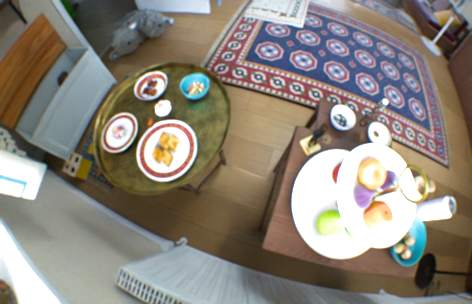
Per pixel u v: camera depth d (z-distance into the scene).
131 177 0.618
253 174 1.086
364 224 0.312
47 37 0.779
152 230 0.989
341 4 1.752
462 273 0.471
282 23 1.522
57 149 0.978
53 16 0.785
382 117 1.188
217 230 0.988
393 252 0.409
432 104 1.243
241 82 1.291
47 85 0.993
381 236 0.294
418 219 0.430
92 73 1.088
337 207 0.481
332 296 0.600
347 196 0.331
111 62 1.458
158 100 0.721
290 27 1.514
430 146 1.103
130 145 0.659
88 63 1.017
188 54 1.421
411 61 1.428
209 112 0.693
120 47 1.300
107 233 0.667
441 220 0.914
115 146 0.641
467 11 0.950
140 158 0.619
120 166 0.633
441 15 1.321
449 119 1.203
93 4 2.093
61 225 0.471
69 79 0.911
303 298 0.529
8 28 0.468
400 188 0.254
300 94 1.250
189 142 0.635
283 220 0.509
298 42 1.437
